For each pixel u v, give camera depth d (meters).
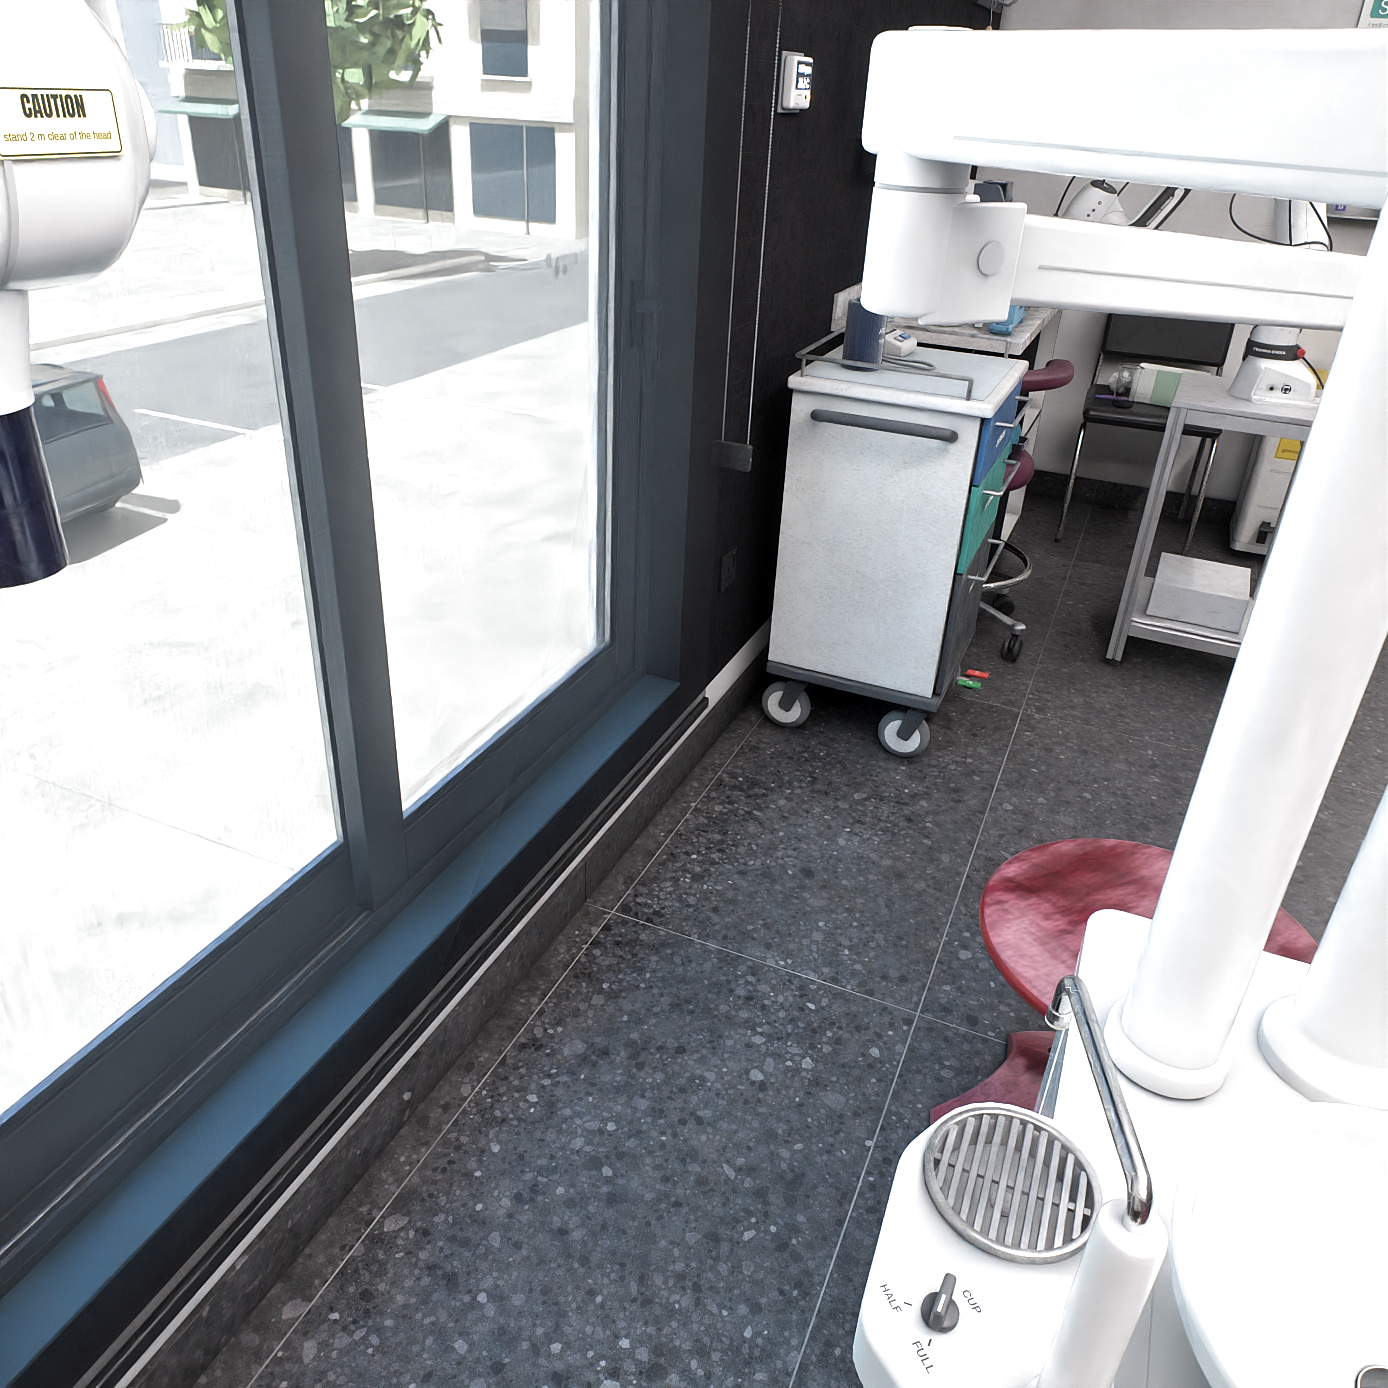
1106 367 4.197
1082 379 4.249
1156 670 3.141
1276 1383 0.508
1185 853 0.652
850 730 2.767
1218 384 2.979
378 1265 1.474
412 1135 1.656
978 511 2.374
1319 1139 0.579
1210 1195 0.554
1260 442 3.793
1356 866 0.678
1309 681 0.567
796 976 1.991
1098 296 0.934
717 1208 1.572
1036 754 2.706
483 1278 1.465
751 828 2.382
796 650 2.614
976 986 1.989
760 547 2.692
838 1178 1.625
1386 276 0.490
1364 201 0.575
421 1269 1.472
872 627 2.508
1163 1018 0.691
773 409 2.538
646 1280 1.473
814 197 2.458
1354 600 0.542
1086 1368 0.453
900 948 2.069
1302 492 0.546
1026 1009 1.945
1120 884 1.588
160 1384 1.269
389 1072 1.612
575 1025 1.863
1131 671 3.128
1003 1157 0.636
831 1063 1.816
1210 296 0.985
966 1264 0.557
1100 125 0.678
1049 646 3.247
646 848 2.303
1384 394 0.501
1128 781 2.617
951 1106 1.718
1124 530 4.165
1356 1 3.456
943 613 2.424
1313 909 2.227
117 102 0.543
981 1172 0.604
